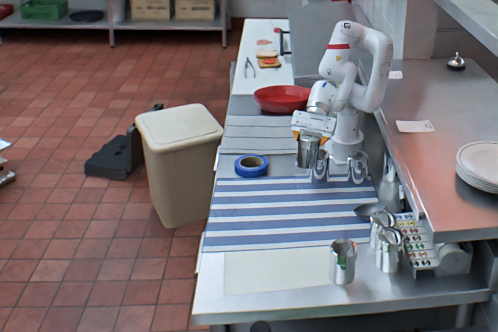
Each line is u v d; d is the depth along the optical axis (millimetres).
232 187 1674
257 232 1473
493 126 1810
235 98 2316
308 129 1670
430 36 2414
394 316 1381
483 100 2017
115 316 2179
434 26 2405
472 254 1437
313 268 1353
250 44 3016
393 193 1707
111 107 4079
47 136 3569
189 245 2667
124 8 5457
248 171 1726
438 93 2056
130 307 2236
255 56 2836
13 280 2293
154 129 2754
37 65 4754
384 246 1337
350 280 1306
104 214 2834
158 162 2641
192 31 6049
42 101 4070
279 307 1217
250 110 2214
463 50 2613
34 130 3628
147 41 5612
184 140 2679
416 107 1921
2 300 2173
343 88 1731
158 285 2380
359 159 1719
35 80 4437
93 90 4347
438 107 1932
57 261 2450
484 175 1446
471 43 2611
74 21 5318
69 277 2360
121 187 3094
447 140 1695
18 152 3336
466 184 1455
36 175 3116
